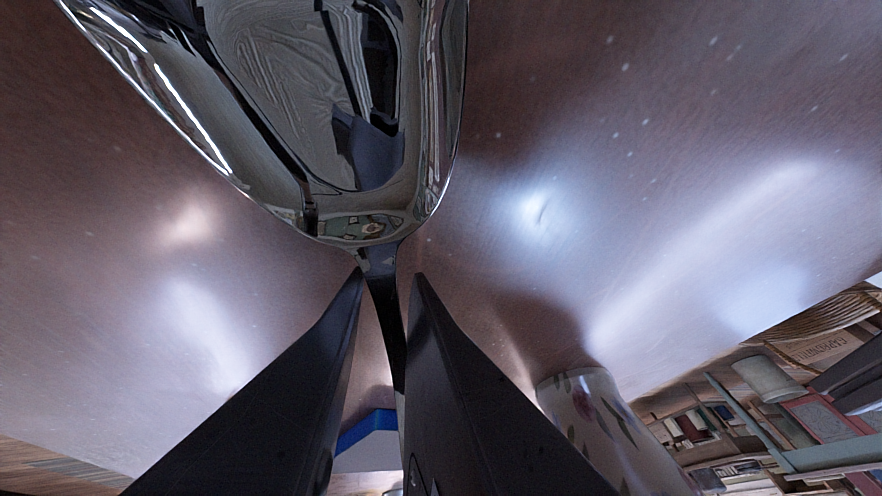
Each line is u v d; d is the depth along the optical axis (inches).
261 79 2.06
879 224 4.53
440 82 2.07
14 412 4.86
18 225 2.69
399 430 3.46
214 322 4.01
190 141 1.99
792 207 3.98
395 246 2.74
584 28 2.18
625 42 2.29
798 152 3.32
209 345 4.37
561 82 2.41
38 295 3.27
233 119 2.13
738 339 7.29
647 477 5.47
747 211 3.91
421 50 2.02
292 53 1.98
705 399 133.63
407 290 4.11
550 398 7.40
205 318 3.92
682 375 103.74
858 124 3.18
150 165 2.45
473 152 2.74
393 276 2.81
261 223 2.98
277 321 4.19
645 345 6.84
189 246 3.07
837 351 79.10
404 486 2.60
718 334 6.90
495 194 3.12
